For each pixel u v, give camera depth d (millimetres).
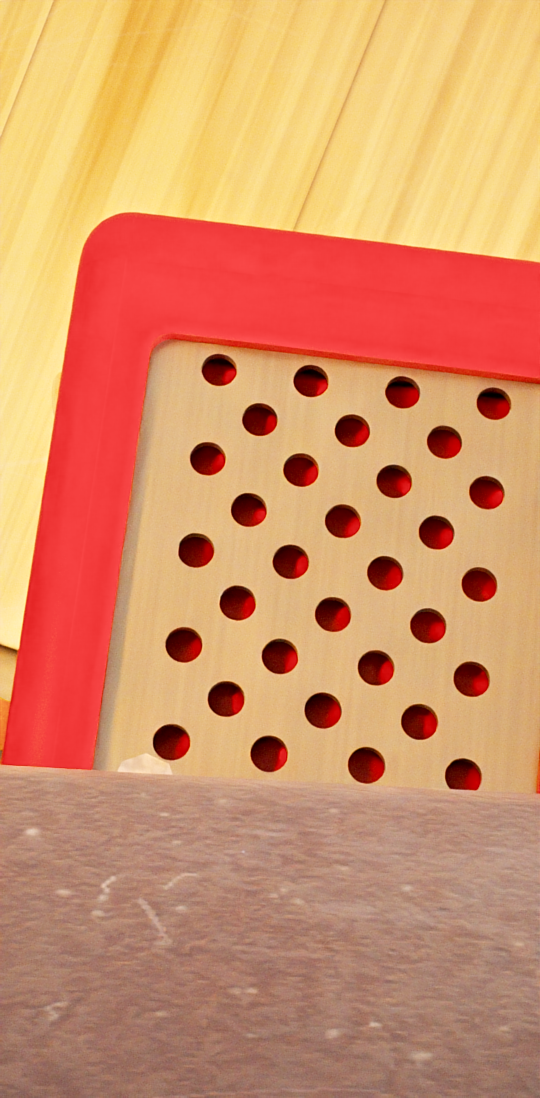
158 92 211
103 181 212
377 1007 56
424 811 69
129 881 63
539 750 130
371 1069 53
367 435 139
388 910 62
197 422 136
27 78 208
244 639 132
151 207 213
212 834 66
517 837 68
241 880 63
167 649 133
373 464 136
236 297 138
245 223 215
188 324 137
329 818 68
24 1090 51
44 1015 55
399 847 66
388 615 133
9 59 208
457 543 134
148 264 139
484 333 138
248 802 69
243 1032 55
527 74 218
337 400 137
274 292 138
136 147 212
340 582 133
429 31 215
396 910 62
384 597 133
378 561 136
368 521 135
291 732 130
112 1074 52
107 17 209
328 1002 57
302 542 134
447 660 132
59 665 129
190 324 137
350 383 138
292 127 214
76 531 132
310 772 129
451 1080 53
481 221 220
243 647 131
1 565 218
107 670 131
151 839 66
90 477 133
